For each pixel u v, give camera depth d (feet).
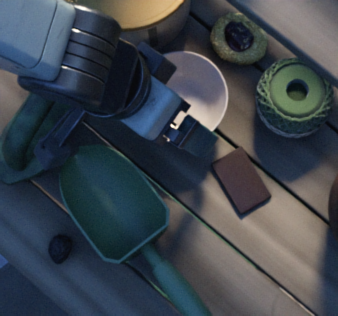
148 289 3.074
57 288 3.087
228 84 3.202
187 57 3.079
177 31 3.193
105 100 2.476
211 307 3.054
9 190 3.160
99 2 2.887
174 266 2.968
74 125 2.633
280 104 2.971
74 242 3.115
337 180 2.842
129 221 3.110
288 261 3.074
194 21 3.253
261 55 3.178
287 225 3.098
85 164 3.139
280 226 3.098
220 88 3.066
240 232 3.100
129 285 3.079
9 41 2.044
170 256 3.094
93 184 3.138
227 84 3.202
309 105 2.966
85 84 2.281
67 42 2.242
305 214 3.102
